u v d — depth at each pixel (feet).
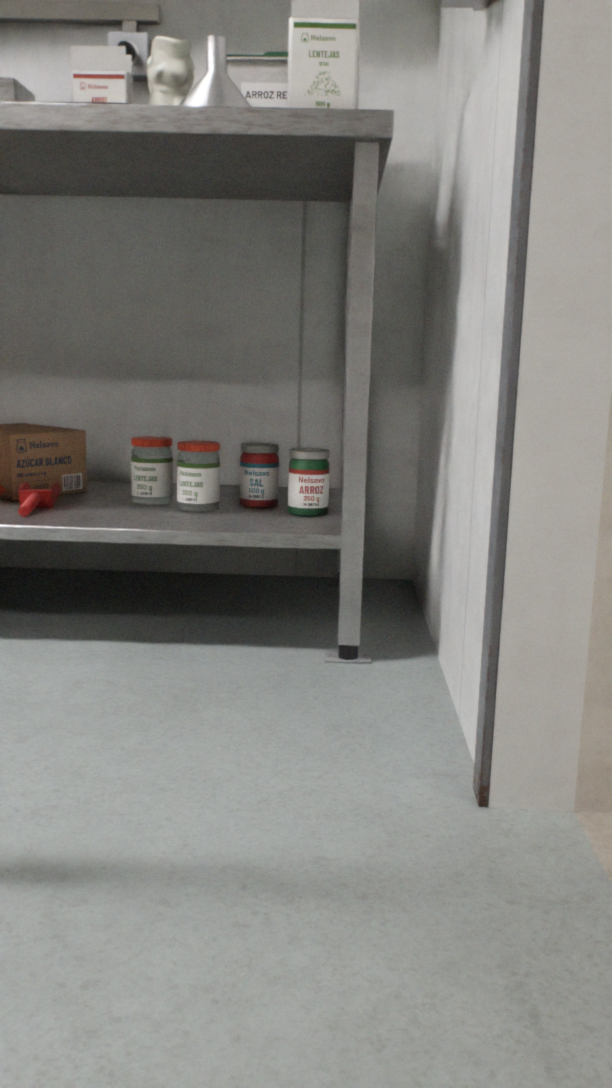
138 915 2.929
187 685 4.938
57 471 6.341
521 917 2.972
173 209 6.876
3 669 5.107
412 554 7.341
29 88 6.738
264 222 6.877
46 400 7.180
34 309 7.047
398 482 7.231
